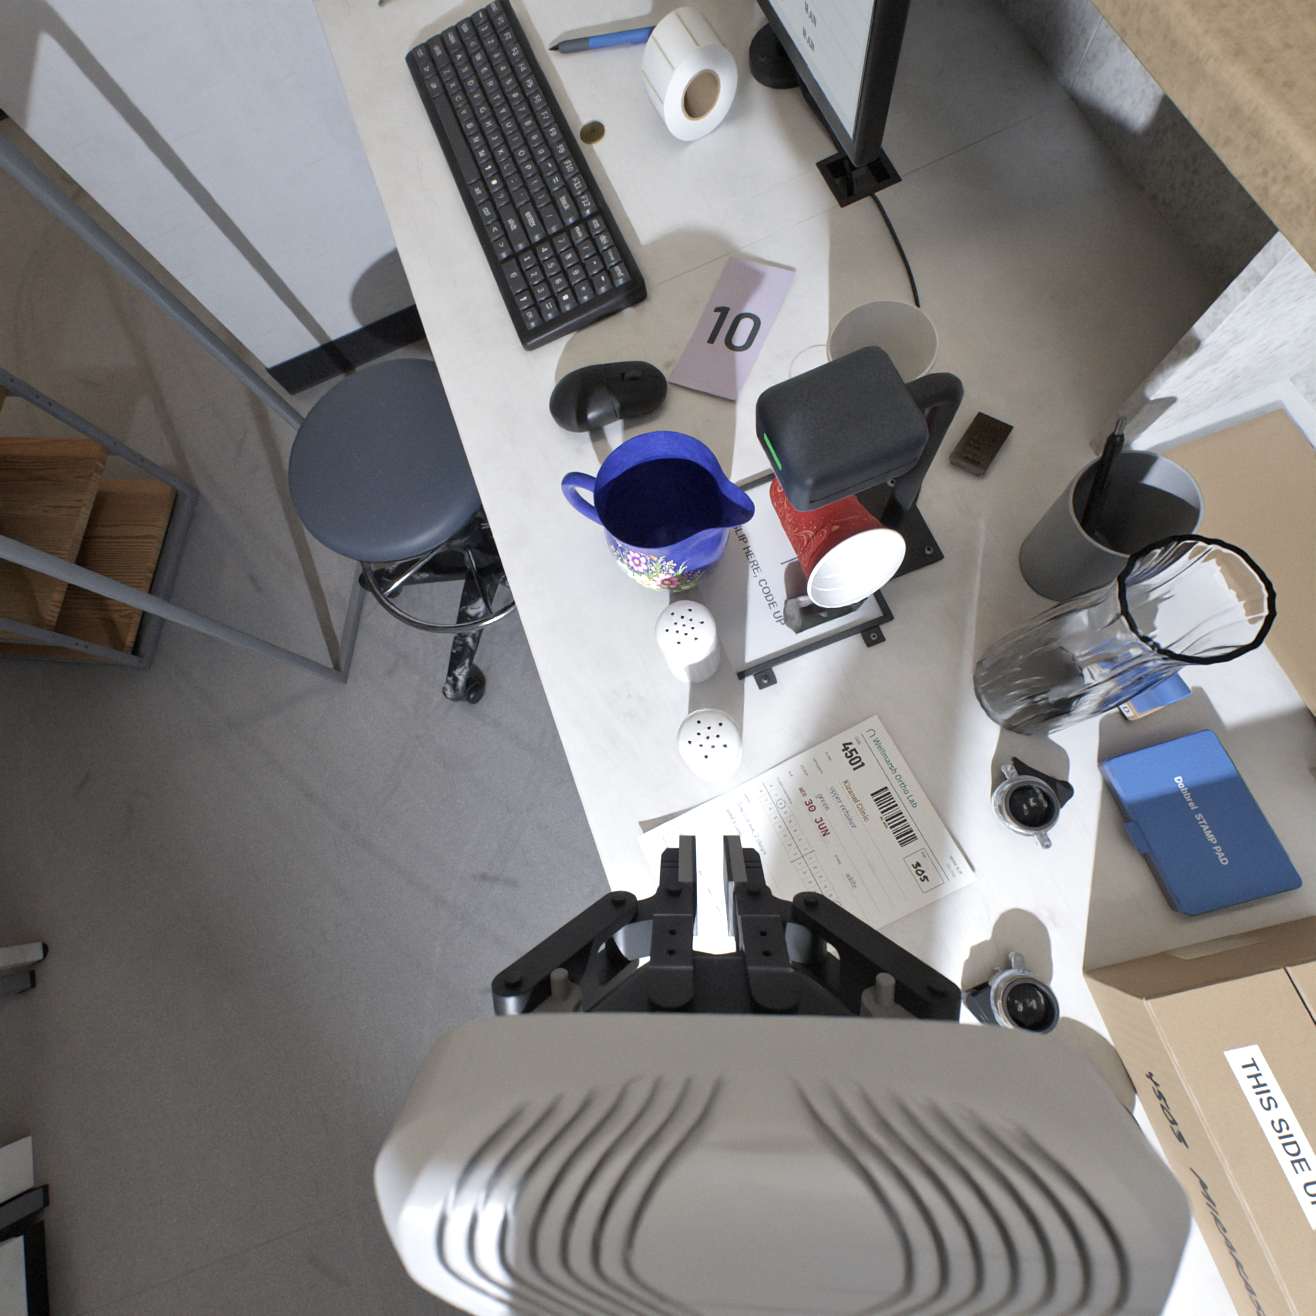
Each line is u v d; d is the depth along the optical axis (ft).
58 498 5.169
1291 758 1.601
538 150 2.329
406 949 4.767
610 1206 0.243
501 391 2.210
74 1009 5.053
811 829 1.730
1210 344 1.445
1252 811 1.534
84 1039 4.986
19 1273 4.304
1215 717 1.646
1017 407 1.915
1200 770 1.570
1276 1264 1.199
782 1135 0.243
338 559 5.633
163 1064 4.848
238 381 6.269
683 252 2.227
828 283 2.111
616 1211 0.239
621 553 1.688
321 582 5.605
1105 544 1.772
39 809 5.510
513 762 4.971
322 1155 4.529
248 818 5.201
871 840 1.697
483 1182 0.243
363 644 5.403
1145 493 1.590
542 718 5.016
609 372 2.023
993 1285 0.236
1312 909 1.525
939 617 1.809
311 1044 4.715
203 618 3.929
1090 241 2.001
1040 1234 0.238
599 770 1.857
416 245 2.419
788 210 2.200
